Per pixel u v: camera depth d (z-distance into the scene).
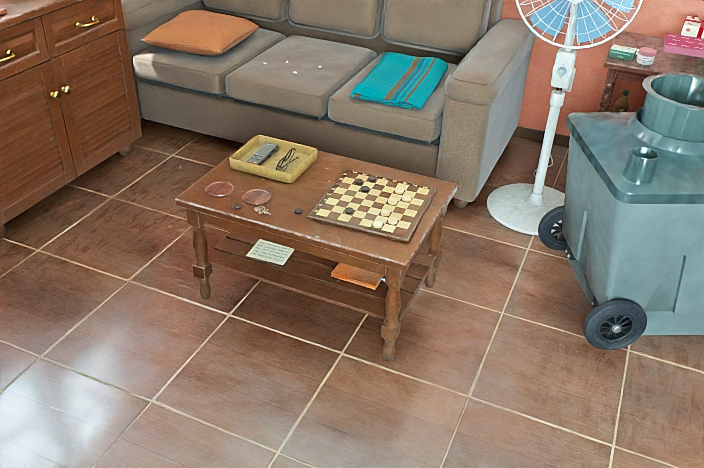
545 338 2.320
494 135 2.867
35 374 2.116
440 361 2.217
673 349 2.295
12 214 2.648
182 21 3.174
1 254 2.604
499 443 1.958
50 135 2.737
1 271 2.521
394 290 2.042
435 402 2.074
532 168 3.283
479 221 2.893
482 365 2.209
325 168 2.371
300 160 2.399
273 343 2.259
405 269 1.947
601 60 3.190
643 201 1.977
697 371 2.217
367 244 2.011
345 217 2.102
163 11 3.339
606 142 2.178
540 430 2.001
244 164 2.311
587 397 2.110
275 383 2.117
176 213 2.870
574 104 3.345
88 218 2.820
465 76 2.617
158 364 2.167
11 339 2.237
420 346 2.270
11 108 2.525
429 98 2.856
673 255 2.119
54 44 2.626
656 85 2.209
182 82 3.138
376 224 2.062
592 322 2.203
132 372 2.135
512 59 2.818
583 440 1.976
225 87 3.108
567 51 2.566
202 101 3.198
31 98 2.599
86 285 2.471
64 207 2.881
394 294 2.049
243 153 2.404
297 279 2.298
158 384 2.099
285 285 2.270
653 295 2.234
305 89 2.921
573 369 2.205
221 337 2.275
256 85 2.982
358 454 1.912
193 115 3.263
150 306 2.389
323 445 1.933
